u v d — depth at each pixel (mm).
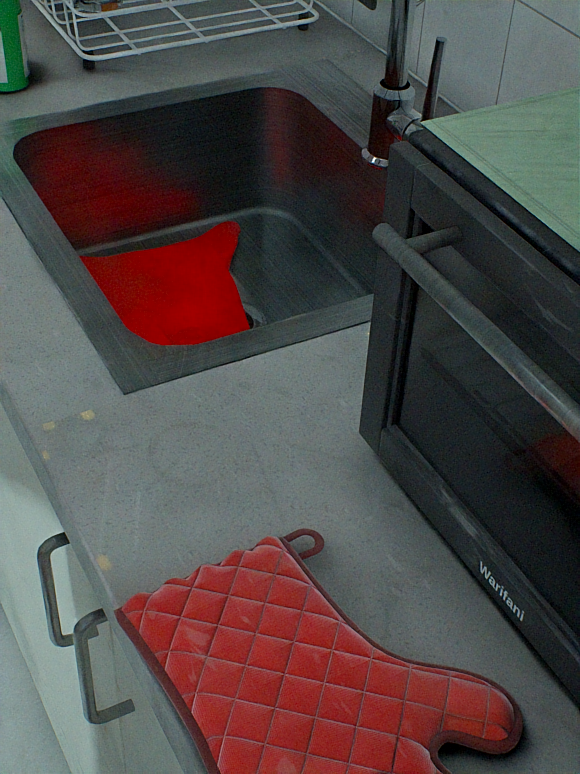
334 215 1271
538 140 666
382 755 615
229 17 1422
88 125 1204
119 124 1221
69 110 1215
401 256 603
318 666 657
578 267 568
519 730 643
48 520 1055
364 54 1355
